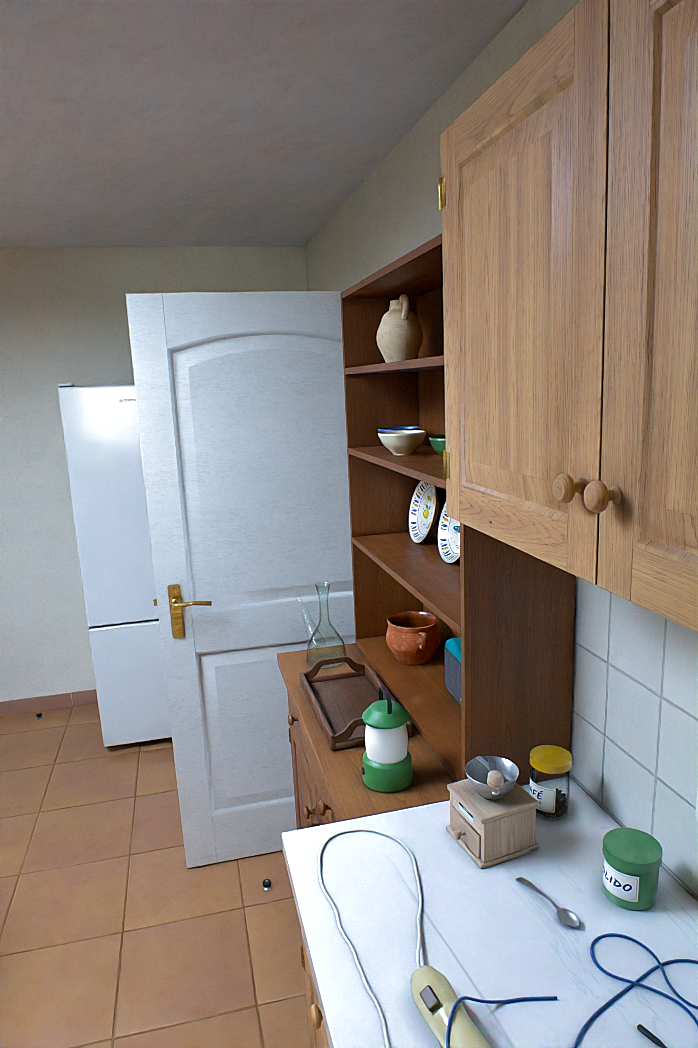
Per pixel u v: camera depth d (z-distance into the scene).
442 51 1.539
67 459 3.031
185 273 3.586
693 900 1.078
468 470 1.096
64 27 1.354
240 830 2.521
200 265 3.597
